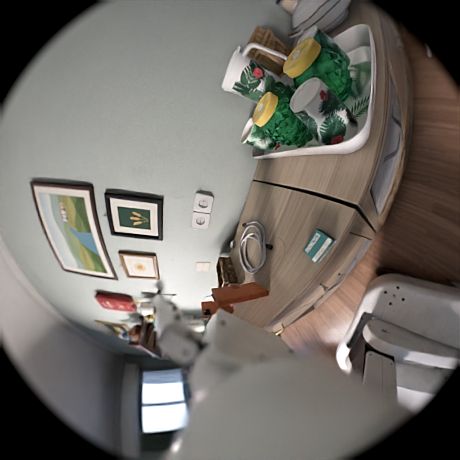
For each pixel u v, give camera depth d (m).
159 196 0.384
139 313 0.649
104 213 0.316
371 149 0.096
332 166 0.160
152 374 1.030
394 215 0.345
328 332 0.543
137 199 0.344
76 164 0.199
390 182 0.211
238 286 0.310
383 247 0.390
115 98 0.167
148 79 0.178
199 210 0.454
